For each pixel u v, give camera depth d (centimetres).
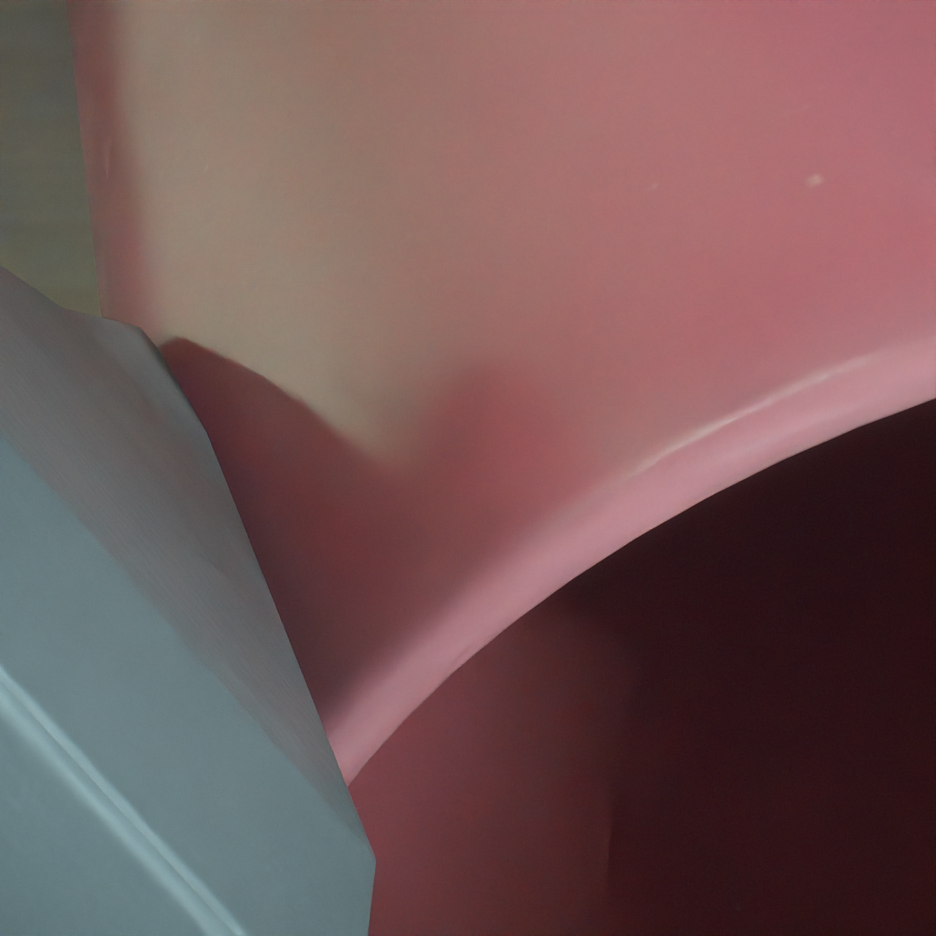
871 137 9.3
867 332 8.7
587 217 9.7
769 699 17.4
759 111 9.6
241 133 11.9
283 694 5.6
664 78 10.0
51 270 19.7
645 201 9.6
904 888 16.1
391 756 15.7
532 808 16.2
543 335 9.4
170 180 12.5
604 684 17.4
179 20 13.1
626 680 17.5
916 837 16.4
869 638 17.6
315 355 10.5
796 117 9.5
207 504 7.7
